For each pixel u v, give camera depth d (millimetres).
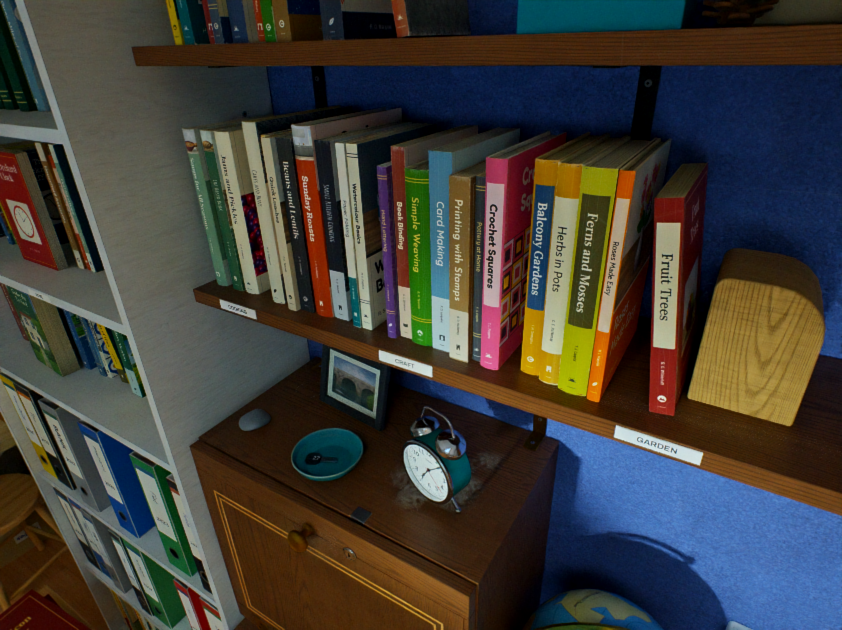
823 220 544
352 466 771
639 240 517
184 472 890
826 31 312
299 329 700
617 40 370
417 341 637
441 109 719
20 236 1011
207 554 979
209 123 784
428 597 659
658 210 433
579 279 486
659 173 531
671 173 601
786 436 476
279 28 568
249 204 725
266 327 978
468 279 551
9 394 1324
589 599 758
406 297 625
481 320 575
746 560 755
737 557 760
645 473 785
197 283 828
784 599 748
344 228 622
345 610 800
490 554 661
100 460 1147
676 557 818
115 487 1169
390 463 808
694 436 479
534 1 432
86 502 1333
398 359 620
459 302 569
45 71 596
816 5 366
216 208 740
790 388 472
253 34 616
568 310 507
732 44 337
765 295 452
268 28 574
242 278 781
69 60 612
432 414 911
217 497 883
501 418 893
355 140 592
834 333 580
